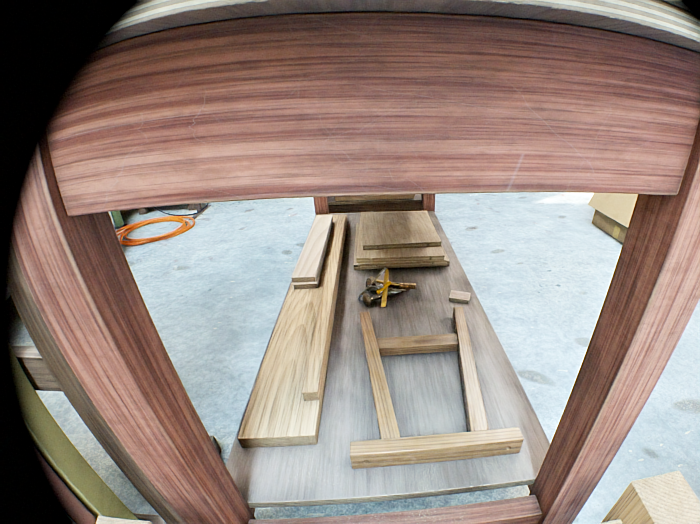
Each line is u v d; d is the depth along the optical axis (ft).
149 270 5.396
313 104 0.680
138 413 1.038
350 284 3.696
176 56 0.597
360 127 0.713
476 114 0.721
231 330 4.075
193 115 0.661
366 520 1.744
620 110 0.737
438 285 3.685
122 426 1.066
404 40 0.634
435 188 0.798
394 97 0.689
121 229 7.018
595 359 1.296
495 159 0.776
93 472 1.526
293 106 0.677
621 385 1.193
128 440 1.106
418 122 0.719
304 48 0.623
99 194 0.714
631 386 1.204
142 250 6.082
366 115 0.702
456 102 0.705
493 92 0.700
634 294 1.068
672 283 0.970
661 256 0.944
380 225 4.491
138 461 1.172
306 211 7.781
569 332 4.072
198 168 0.718
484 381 2.514
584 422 1.379
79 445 2.618
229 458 1.961
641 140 0.777
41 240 0.708
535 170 0.798
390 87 0.678
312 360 2.431
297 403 2.208
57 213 0.693
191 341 3.888
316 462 1.964
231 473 1.880
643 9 0.523
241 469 1.905
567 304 4.585
